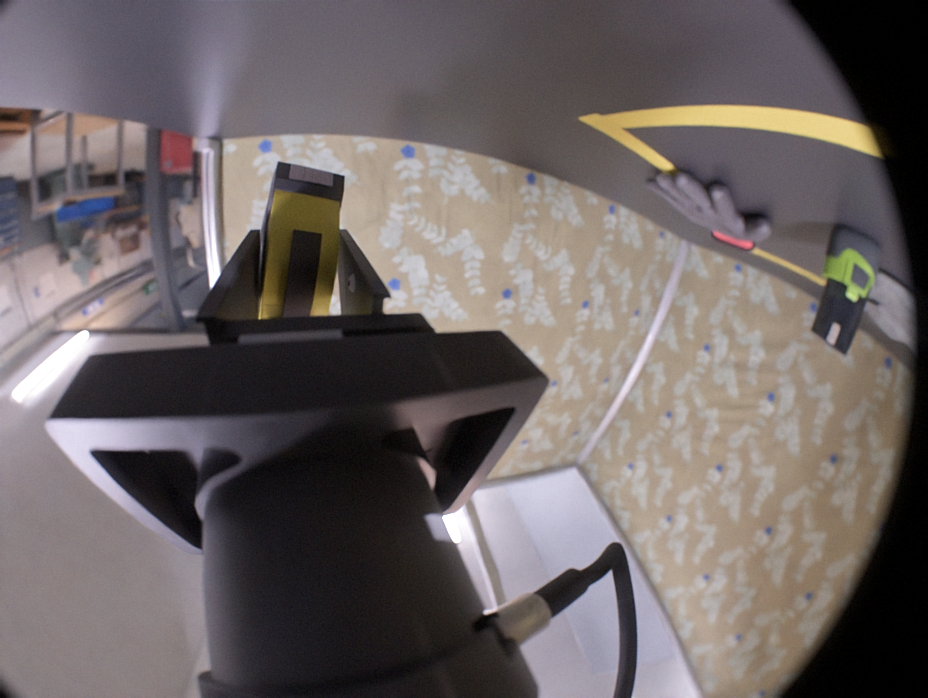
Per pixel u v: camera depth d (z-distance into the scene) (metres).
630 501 0.599
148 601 0.704
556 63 0.085
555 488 1.251
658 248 0.474
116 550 0.849
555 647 0.748
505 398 0.052
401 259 0.441
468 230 0.428
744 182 0.082
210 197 0.330
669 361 0.542
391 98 0.186
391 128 0.285
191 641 0.627
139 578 0.786
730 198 0.109
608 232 0.447
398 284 0.462
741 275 0.314
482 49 0.093
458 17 0.069
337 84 0.158
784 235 0.090
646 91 0.071
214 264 0.385
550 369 0.605
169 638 0.590
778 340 0.227
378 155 0.355
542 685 0.576
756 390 0.278
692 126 0.074
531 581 1.120
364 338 0.054
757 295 0.277
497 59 0.099
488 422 0.066
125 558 0.839
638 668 0.466
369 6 0.066
